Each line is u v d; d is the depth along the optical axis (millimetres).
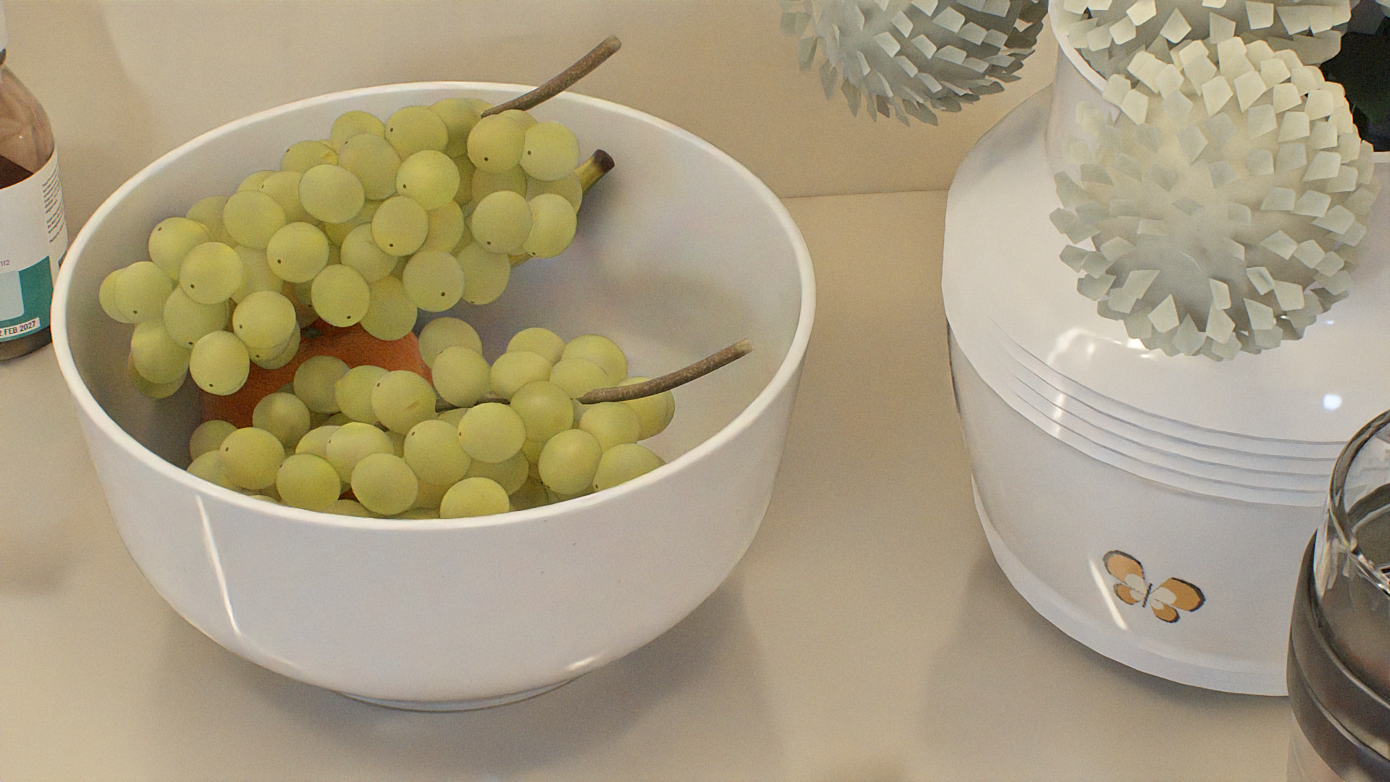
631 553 909
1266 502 906
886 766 963
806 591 1021
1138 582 943
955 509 1052
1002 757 966
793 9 1140
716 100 1159
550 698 984
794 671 994
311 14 1124
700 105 1160
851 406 1092
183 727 974
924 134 1175
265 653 930
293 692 986
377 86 1042
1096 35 845
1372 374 894
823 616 1013
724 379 1032
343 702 983
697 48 1146
